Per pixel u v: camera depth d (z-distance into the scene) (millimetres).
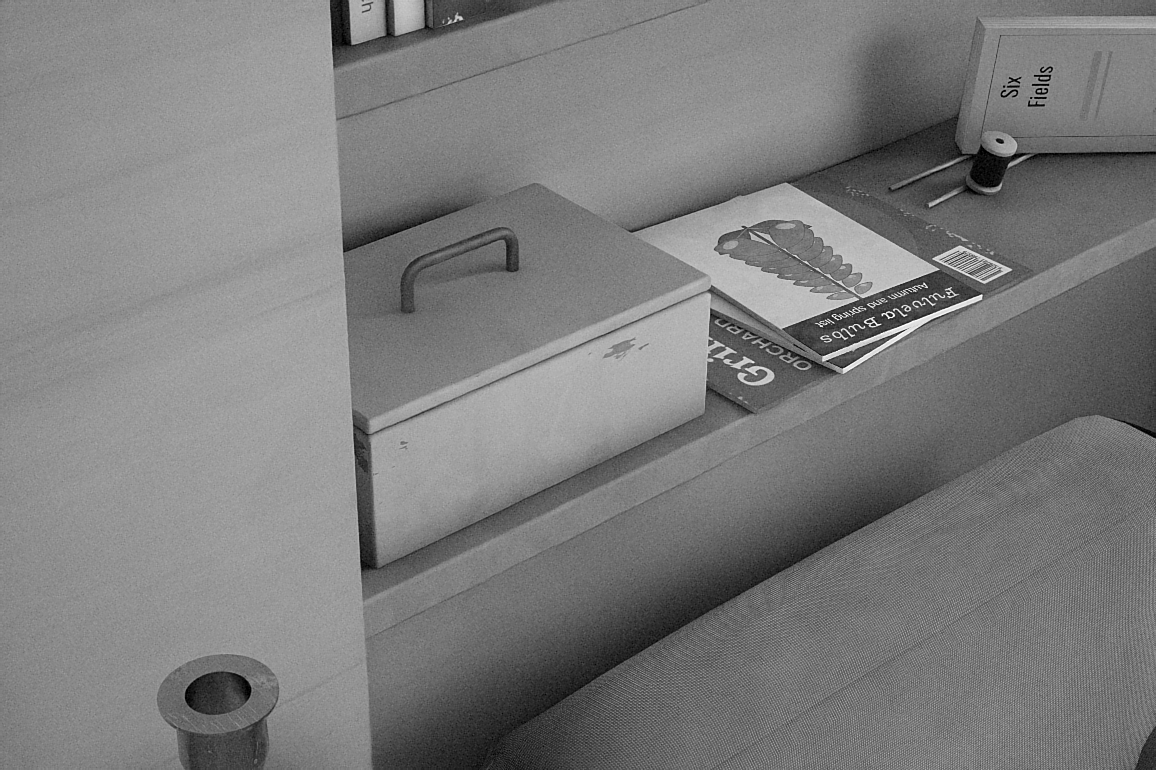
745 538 1755
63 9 655
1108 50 1575
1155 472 1726
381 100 992
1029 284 1459
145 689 804
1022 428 1994
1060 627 1655
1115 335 2041
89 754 798
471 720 1608
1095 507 1676
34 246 685
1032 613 1624
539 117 1384
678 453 1268
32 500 729
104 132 685
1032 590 1622
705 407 1309
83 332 713
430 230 1297
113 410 736
